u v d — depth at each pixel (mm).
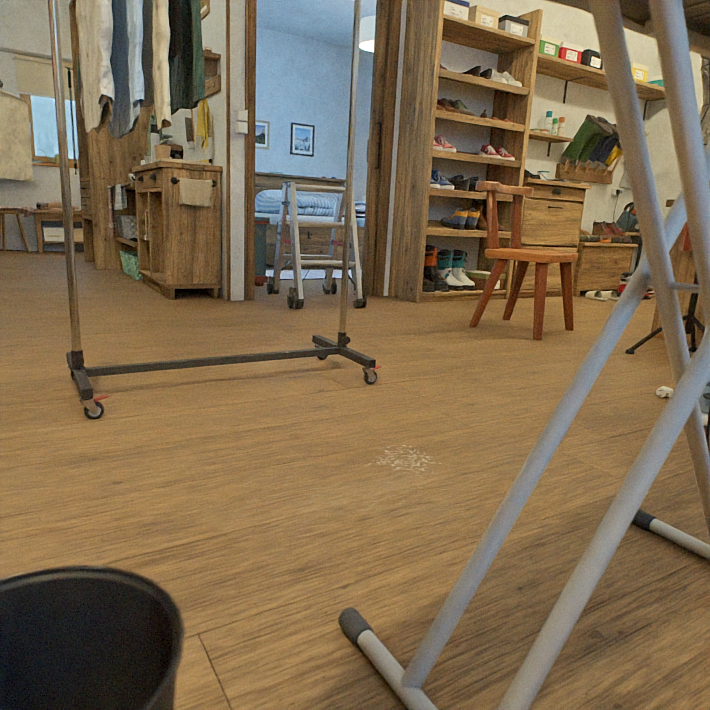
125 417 1576
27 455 1311
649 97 5191
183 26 1588
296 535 1043
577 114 4913
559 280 4739
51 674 512
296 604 859
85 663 518
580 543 1066
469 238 4611
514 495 709
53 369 1989
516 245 3308
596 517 1165
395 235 4173
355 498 1192
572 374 2289
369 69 8139
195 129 4000
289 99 7643
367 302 3926
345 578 927
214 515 1097
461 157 3938
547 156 4845
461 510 1165
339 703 689
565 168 4915
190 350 2353
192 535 1026
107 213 4939
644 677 754
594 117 4657
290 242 3719
